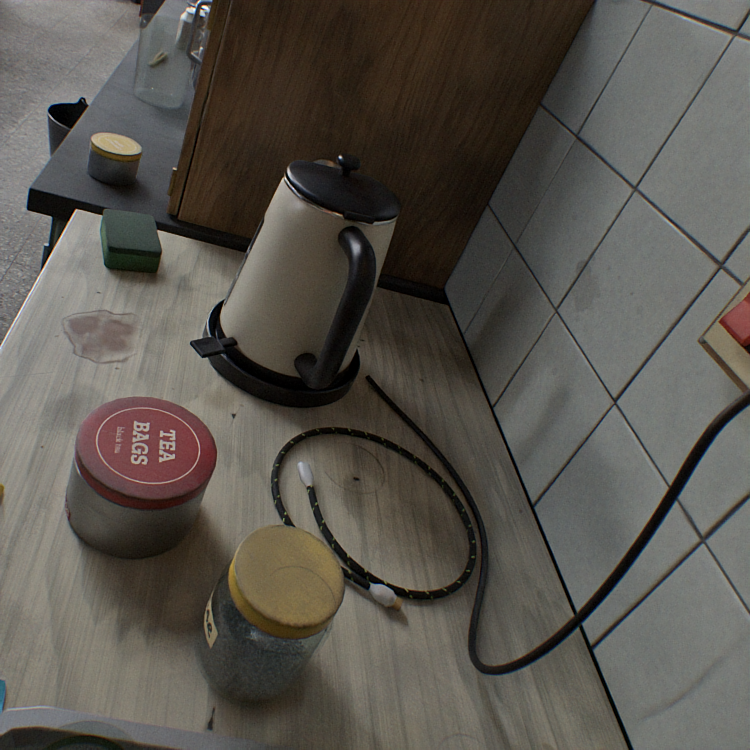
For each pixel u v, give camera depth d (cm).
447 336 92.9
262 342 68.1
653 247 61.2
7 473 53.1
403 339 88.6
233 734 42.7
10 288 209.6
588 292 68.9
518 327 80.3
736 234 52.5
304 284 64.5
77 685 42.1
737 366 45.4
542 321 75.7
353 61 84.5
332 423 70.3
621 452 58.9
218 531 54.9
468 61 85.0
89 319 71.7
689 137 60.1
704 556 48.4
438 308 98.9
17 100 328.6
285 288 65.2
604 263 67.5
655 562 52.4
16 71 359.2
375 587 53.8
